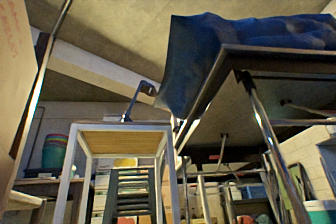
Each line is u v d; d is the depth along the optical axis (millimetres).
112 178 1711
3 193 343
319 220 1834
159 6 1979
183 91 740
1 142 346
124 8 1971
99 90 3144
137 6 1962
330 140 1784
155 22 2137
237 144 1183
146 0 1915
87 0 1875
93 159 2932
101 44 2345
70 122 3173
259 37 595
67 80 2873
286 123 455
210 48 555
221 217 2780
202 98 694
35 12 1944
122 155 1275
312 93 718
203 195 1124
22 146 539
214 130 961
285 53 524
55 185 1979
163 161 1918
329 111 609
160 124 947
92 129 876
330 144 1901
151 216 2078
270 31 605
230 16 2136
